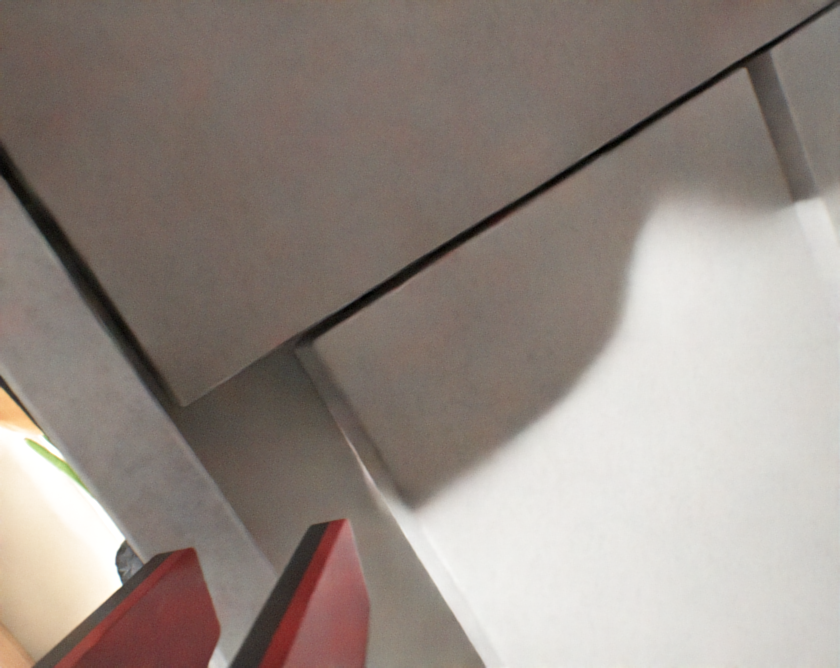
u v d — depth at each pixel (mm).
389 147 166
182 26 138
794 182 315
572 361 200
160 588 93
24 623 790
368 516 206
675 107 250
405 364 164
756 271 268
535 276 193
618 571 205
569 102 208
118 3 131
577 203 206
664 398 225
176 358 132
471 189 181
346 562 97
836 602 287
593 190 212
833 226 313
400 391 163
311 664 71
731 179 262
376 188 163
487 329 181
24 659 763
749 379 258
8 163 127
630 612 207
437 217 173
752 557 250
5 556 784
